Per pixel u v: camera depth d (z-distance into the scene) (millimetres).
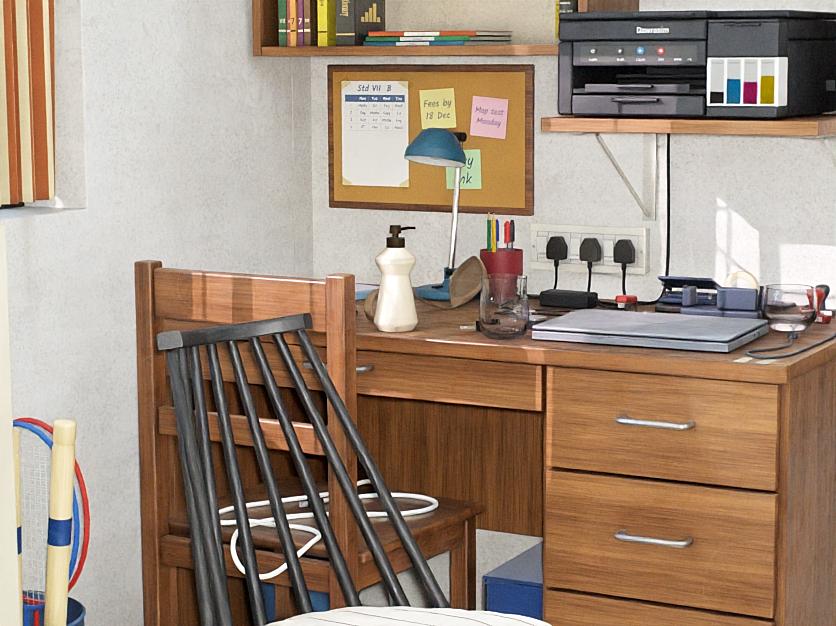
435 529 3027
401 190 3638
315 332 3103
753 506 2786
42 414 3052
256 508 3131
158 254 3307
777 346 2905
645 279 3433
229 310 2886
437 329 3100
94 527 3194
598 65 3021
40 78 3035
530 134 3491
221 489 3455
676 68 3301
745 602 2811
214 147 3439
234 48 3477
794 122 2864
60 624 2648
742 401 2773
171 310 2946
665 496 2852
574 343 2945
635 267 3406
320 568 2857
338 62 3686
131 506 3283
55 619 2643
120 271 3213
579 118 3035
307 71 3708
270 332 2568
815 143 3249
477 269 3396
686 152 3364
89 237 3132
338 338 2777
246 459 3523
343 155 3690
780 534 2790
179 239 3360
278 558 2897
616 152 3428
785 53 2907
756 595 2801
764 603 2797
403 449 3703
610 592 2917
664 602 2875
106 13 3135
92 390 3165
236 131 3500
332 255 3749
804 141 3258
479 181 3553
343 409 2560
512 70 3493
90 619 3200
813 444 2882
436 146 3382
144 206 3262
